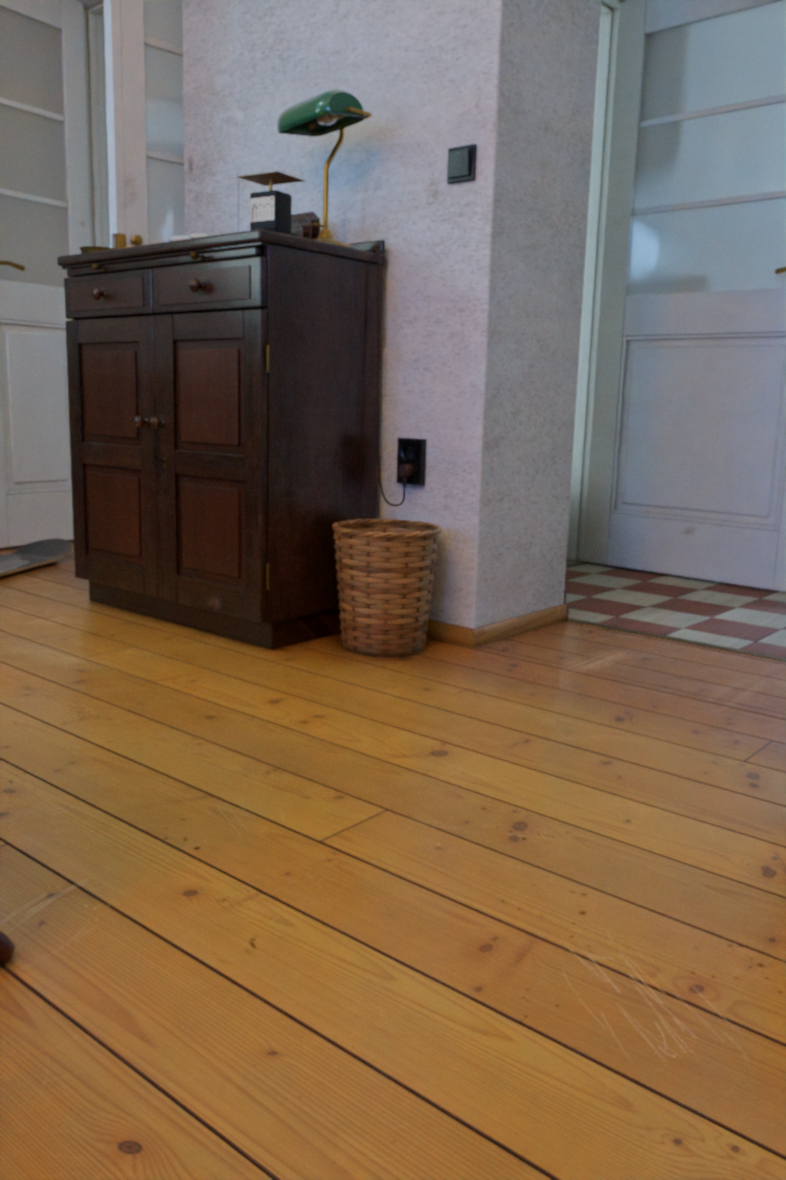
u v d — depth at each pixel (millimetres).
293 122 2275
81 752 1610
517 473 2443
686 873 1249
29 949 1036
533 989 991
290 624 2338
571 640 2484
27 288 3589
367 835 1332
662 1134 798
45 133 3584
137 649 2273
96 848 1271
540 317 2420
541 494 2548
